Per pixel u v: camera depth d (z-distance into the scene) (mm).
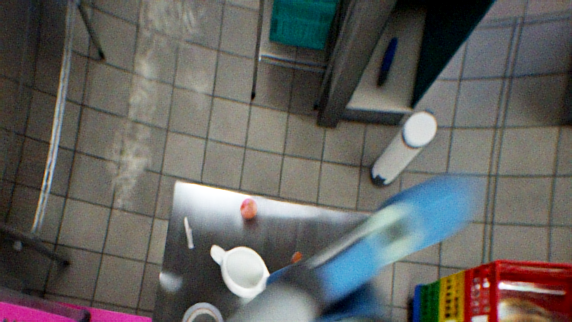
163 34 1764
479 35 1834
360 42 1341
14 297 593
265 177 1662
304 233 646
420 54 1656
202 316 603
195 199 646
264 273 542
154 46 1749
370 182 1685
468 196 66
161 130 1674
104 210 1579
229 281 541
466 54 1818
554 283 1215
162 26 1769
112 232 1562
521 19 1848
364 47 1356
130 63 1723
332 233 649
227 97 1729
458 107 1771
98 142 1640
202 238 632
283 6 1550
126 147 1645
